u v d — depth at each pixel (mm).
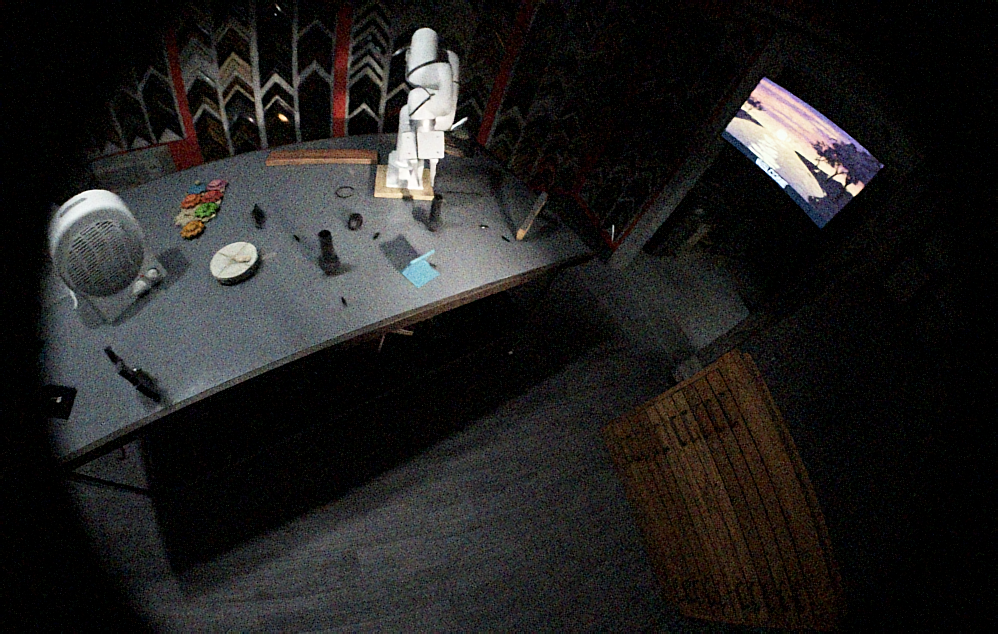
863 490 550
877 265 799
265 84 1222
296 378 898
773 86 982
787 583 626
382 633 821
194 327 490
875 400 637
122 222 339
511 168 2500
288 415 975
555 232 1114
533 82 1835
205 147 1324
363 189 912
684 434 1134
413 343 1331
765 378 830
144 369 395
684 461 1128
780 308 1336
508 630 963
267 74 1175
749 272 4448
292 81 1300
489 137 2189
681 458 1144
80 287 311
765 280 4683
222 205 684
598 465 1560
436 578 1024
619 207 2470
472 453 1395
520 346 1843
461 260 864
